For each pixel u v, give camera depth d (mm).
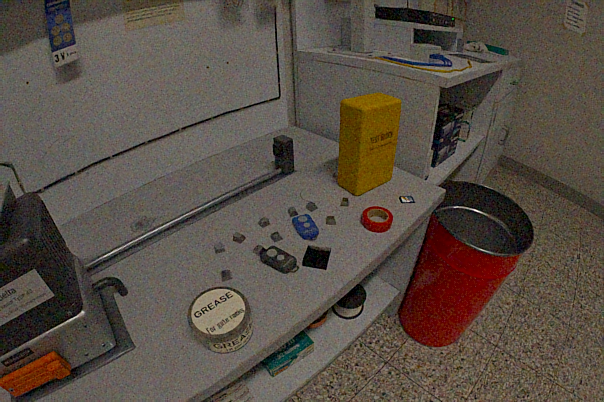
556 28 1073
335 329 780
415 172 724
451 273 654
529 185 1587
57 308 259
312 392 759
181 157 760
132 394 290
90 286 367
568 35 1028
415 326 841
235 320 345
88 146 571
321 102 881
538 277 990
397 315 965
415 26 733
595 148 1155
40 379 241
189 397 297
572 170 1348
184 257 502
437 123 863
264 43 774
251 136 891
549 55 1199
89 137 565
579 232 1165
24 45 370
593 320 722
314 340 755
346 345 735
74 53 442
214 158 811
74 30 437
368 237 526
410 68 610
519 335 795
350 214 584
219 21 656
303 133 923
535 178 1599
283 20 809
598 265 944
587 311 769
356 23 719
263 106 872
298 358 692
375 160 603
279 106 913
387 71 660
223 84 750
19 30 346
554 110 1324
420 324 816
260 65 800
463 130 1091
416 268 815
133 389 296
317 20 855
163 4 543
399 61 667
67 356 279
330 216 566
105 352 331
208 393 318
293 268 471
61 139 517
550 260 1053
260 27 740
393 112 565
